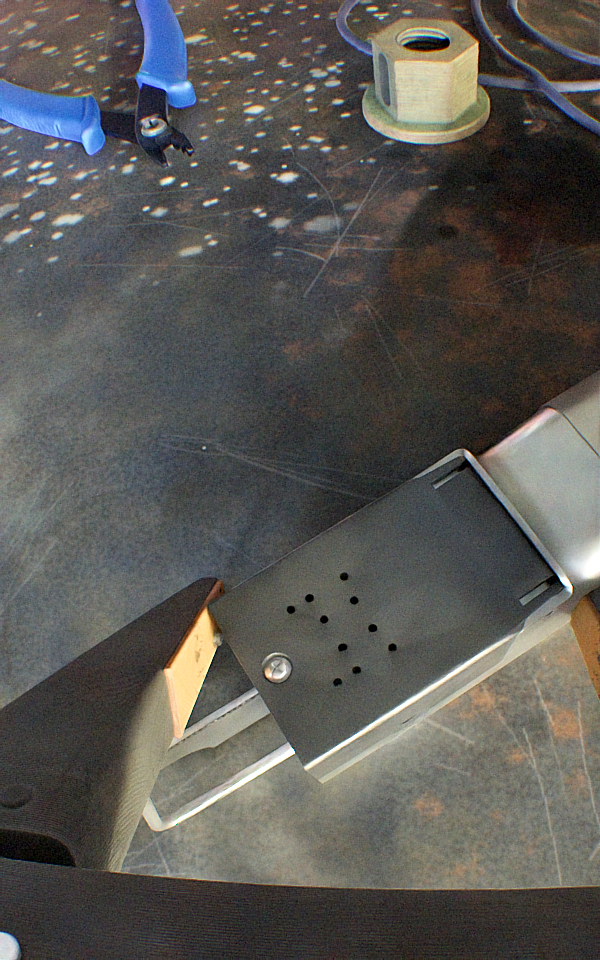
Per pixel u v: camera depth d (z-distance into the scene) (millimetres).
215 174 235
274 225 223
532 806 163
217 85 254
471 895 71
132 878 75
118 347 214
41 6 305
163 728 122
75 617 189
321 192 226
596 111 230
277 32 264
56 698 112
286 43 260
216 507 194
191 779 173
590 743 166
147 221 231
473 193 220
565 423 147
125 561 192
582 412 146
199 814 171
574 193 216
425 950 65
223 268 220
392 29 209
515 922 67
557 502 144
